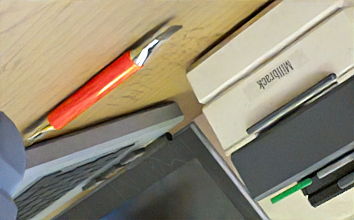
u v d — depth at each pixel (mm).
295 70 459
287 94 466
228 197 611
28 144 453
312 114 458
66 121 432
